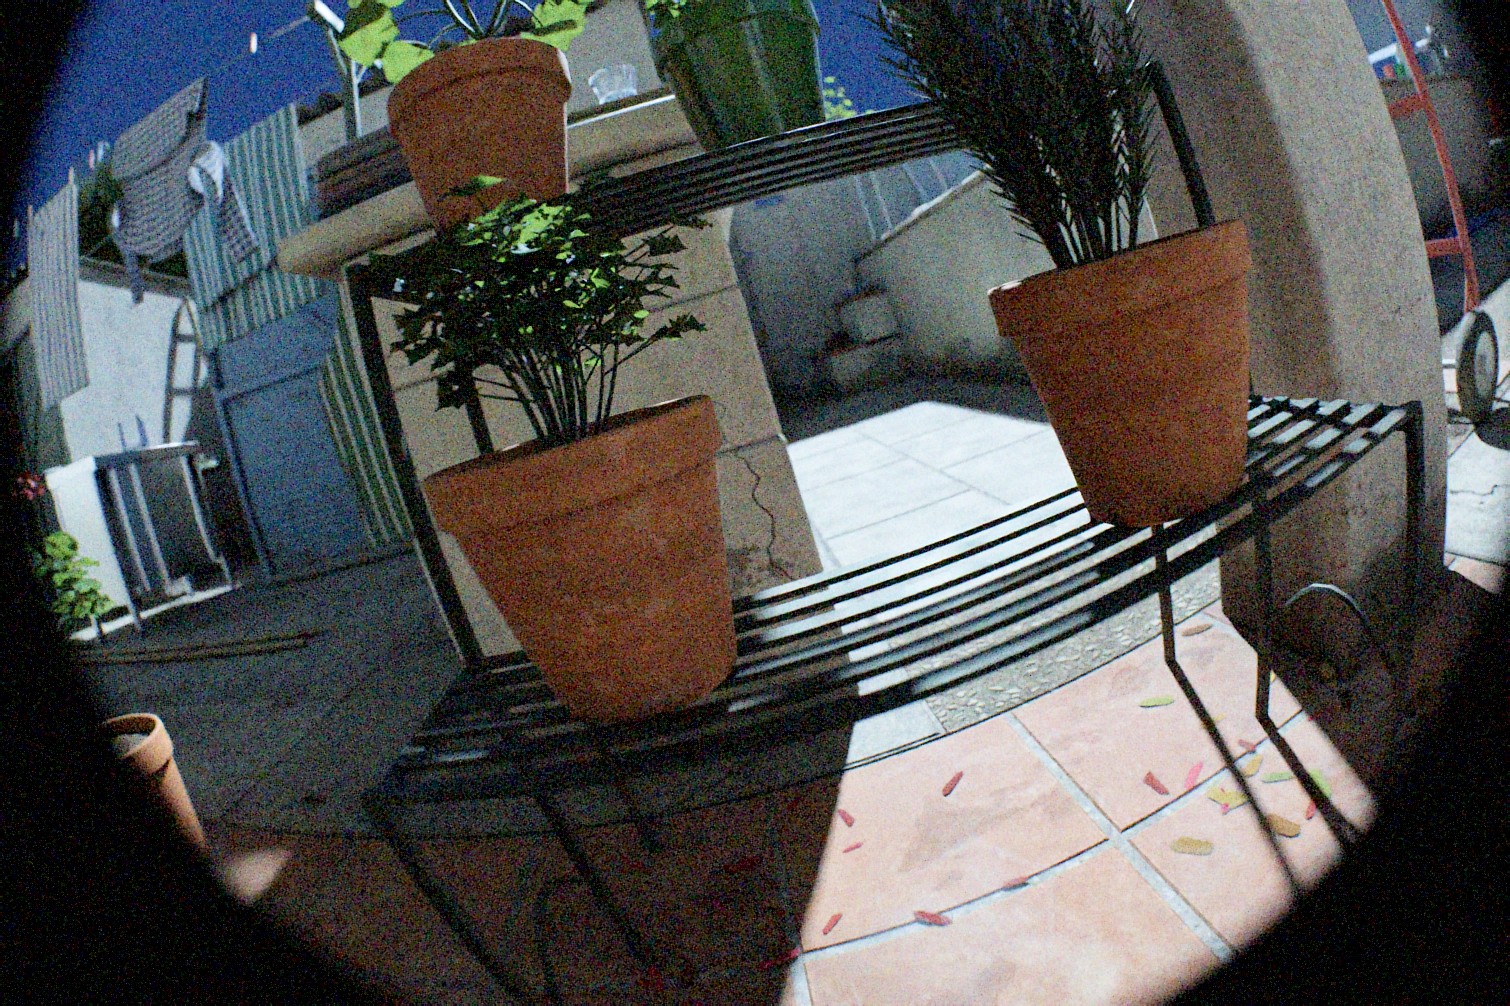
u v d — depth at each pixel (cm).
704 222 33.8
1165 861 36.4
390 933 43.2
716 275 85.0
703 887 52.0
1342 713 40.3
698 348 84.7
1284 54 46.1
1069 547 34.2
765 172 53.3
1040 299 32.2
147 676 134.7
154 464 238.8
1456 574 45.1
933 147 60.4
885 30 38.9
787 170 55.3
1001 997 29.2
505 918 48.2
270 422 281.1
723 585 32.1
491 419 82.3
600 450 26.6
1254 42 45.7
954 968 34.0
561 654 28.0
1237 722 48.9
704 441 30.7
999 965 32.7
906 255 396.9
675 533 29.0
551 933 45.8
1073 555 33.0
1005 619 29.1
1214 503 30.9
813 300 519.8
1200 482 30.6
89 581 59.5
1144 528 33.3
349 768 83.9
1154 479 31.4
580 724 82.2
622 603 27.6
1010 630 89.9
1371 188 46.9
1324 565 49.6
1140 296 28.8
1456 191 74.4
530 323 33.1
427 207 48.9
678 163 44.7
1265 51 45.8
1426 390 47.4
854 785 65.0
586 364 41.3
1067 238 218.0
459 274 27.9
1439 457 47.7
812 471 249.5
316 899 47.1
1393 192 47.3
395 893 51.0
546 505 25.9
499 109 46.5
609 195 47.6
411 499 41.4
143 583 203.5
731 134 50.2
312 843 59.7
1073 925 34.1
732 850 57.7
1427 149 227.1
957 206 302.9
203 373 445.0
